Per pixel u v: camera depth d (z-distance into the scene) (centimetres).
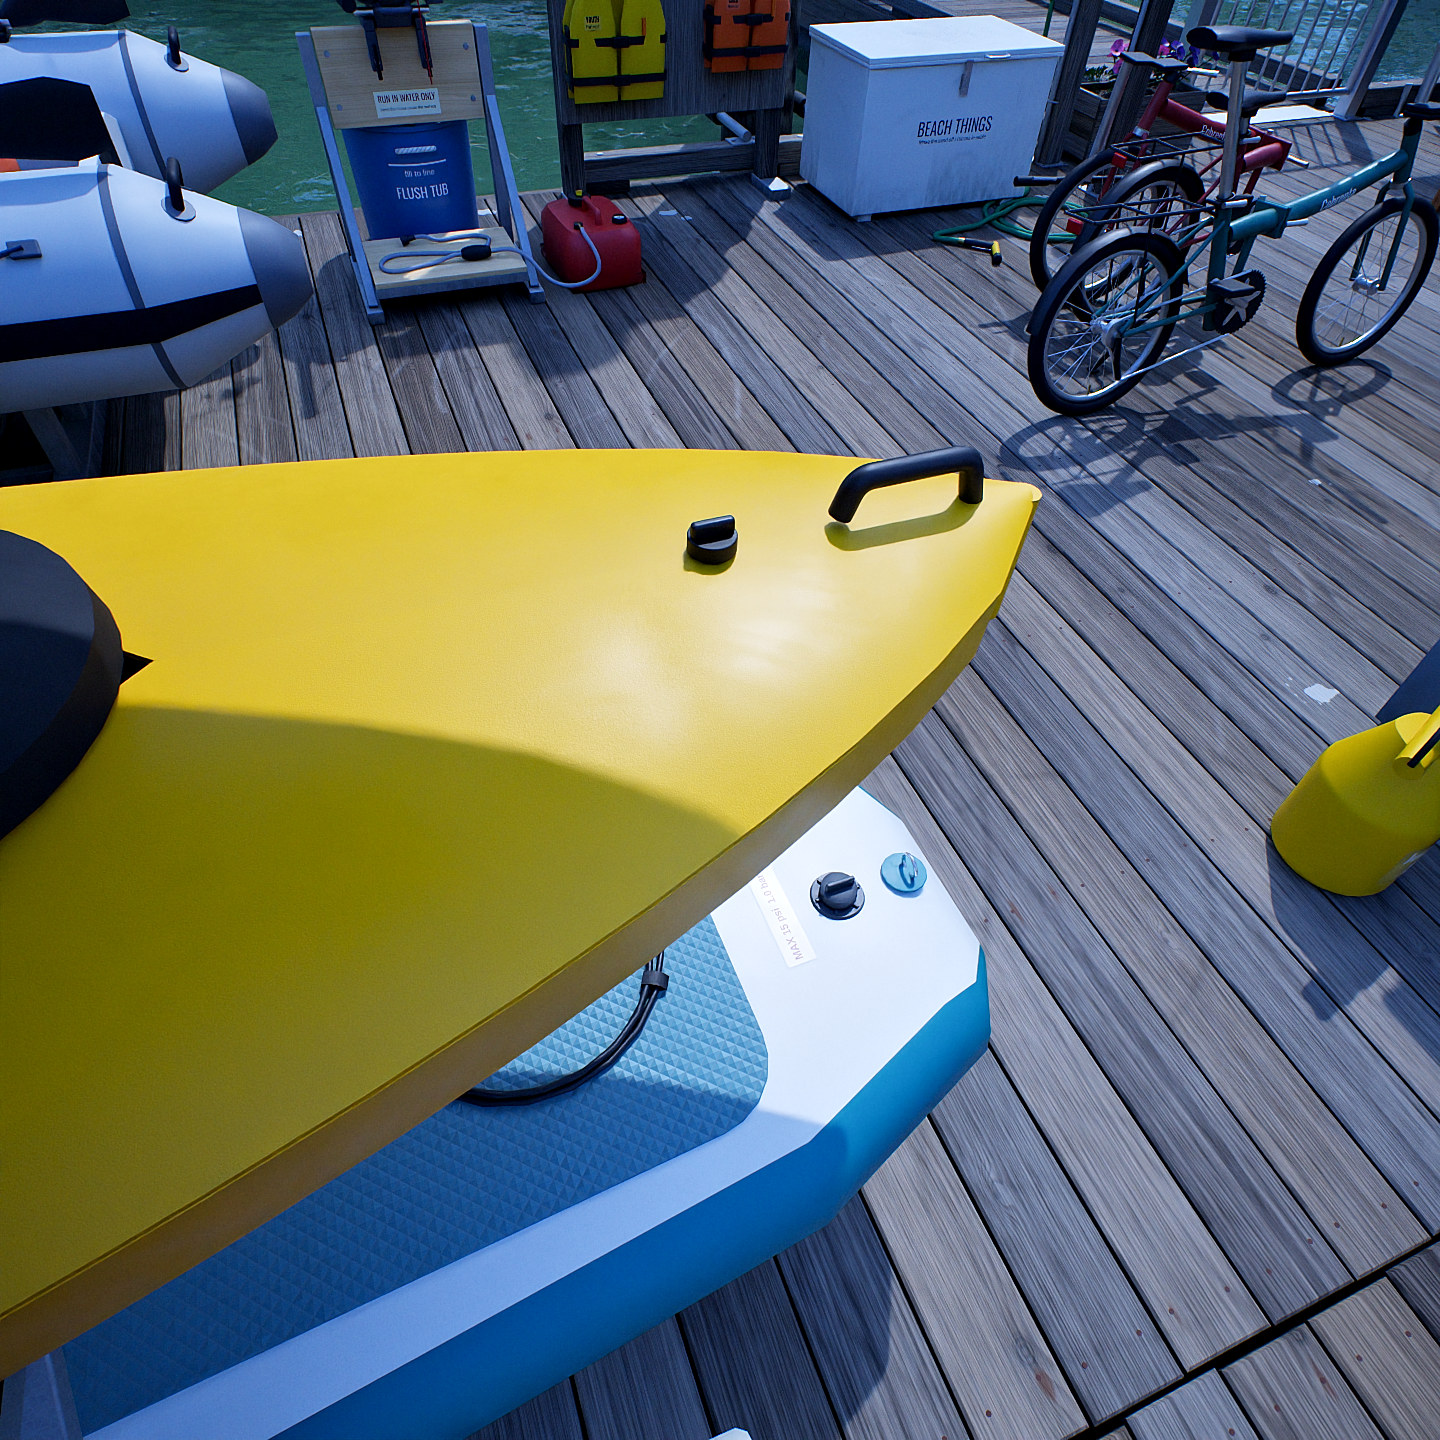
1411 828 147.9
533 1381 80.4
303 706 50.9
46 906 42.9
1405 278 354.1
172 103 245.1
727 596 59.1
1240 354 305.7
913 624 59.7
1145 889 164.2
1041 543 232.1
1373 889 160.5
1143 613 215.1
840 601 59.8
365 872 45.8
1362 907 163.2
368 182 316.6
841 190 371.2
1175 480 253.5
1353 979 153.7
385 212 322.1
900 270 342.6
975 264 348.6
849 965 103.1
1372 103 495.8
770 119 376.7
